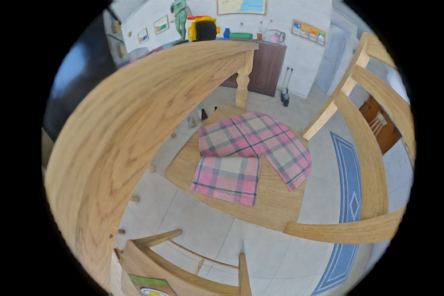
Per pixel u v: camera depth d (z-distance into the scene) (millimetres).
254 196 261
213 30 97
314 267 269
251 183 281
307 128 350
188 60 72
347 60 720
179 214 599
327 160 804
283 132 384
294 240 468
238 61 275
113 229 52
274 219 226
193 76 137
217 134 377
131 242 153
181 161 323
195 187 275
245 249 474
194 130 1011
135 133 85
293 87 1398
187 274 157
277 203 250
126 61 60
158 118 110
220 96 1363
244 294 97
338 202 554
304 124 1081
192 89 149
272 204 250
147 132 101
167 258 393
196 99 171
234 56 233
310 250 385
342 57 765
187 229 545
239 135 374
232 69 259
